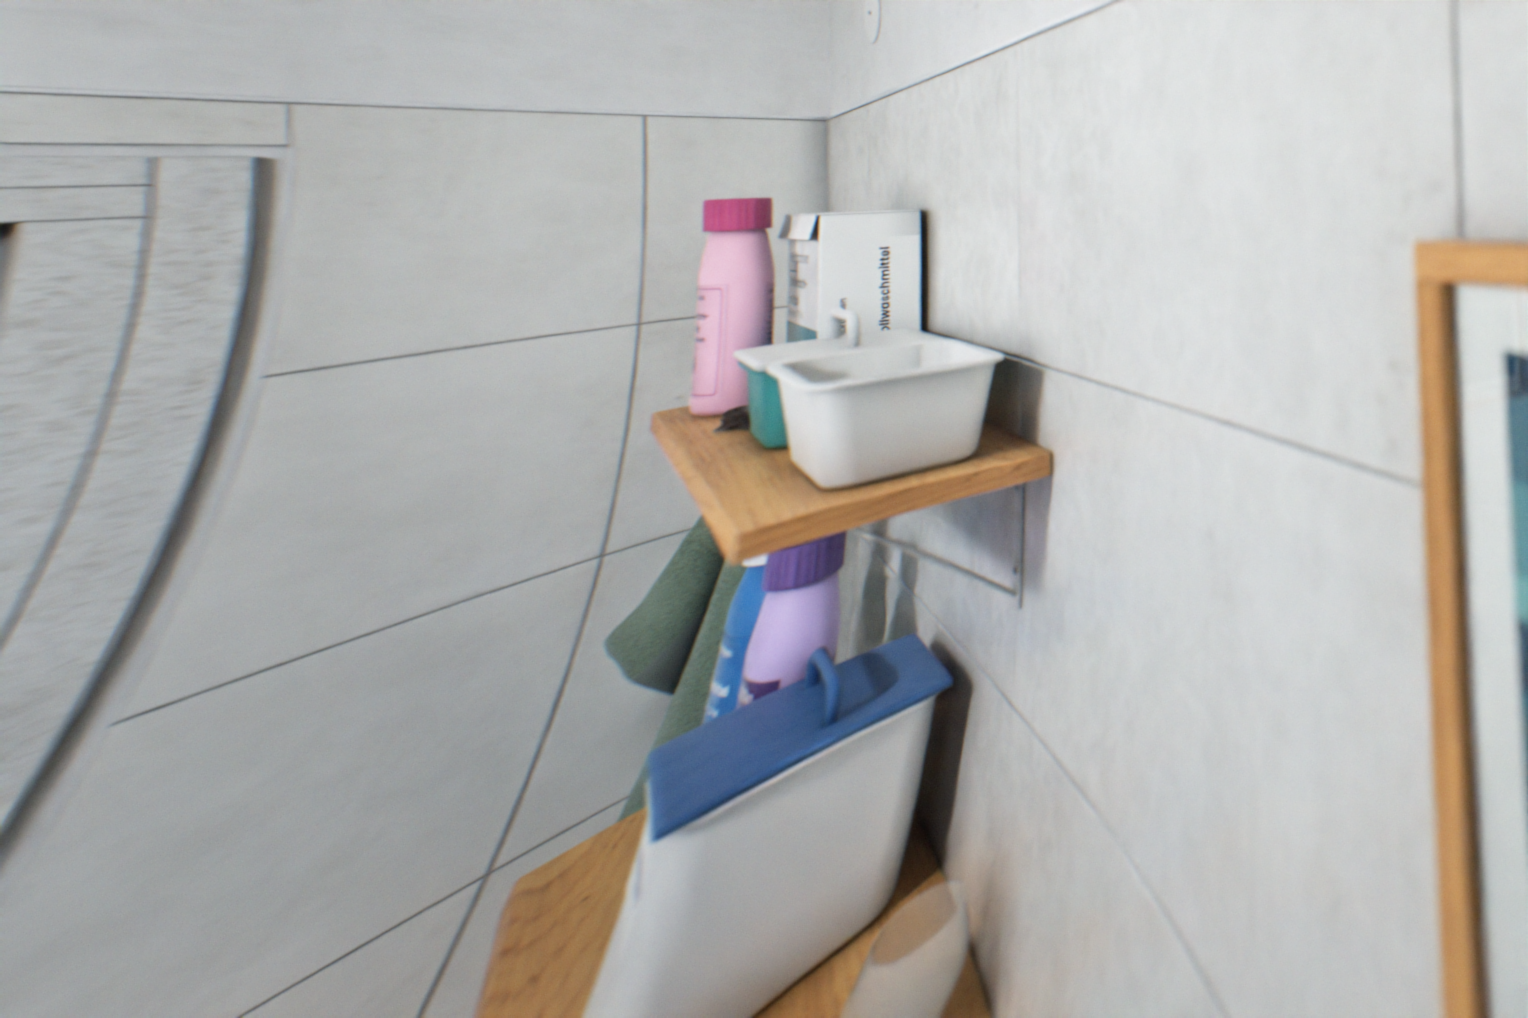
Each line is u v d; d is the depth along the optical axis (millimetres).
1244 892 557
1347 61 487
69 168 1256
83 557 1262
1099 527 728
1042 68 828
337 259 1309
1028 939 781
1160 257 654
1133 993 648
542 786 1403
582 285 1391
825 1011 854
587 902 1044
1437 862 409
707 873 838
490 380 1354
